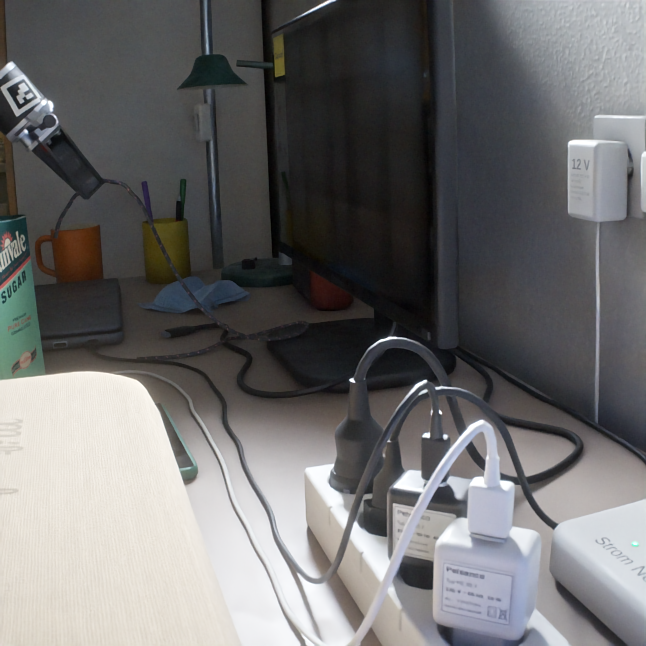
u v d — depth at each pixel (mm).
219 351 884
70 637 220
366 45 655
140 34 1593
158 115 1644
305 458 595
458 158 898
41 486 323
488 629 302
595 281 669
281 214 1017
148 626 227
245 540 477
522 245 784
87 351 901
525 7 716
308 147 859
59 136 760
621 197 584
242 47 1662
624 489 514
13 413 410
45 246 1635
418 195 593
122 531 285
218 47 1647
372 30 637
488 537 304
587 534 399
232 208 1737
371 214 693
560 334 733
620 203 584
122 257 1690
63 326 921
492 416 398
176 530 296
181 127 1664
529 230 767
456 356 832
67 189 1623
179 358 862
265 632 384
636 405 628
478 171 855
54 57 1551
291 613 393
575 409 719
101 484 325
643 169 533
